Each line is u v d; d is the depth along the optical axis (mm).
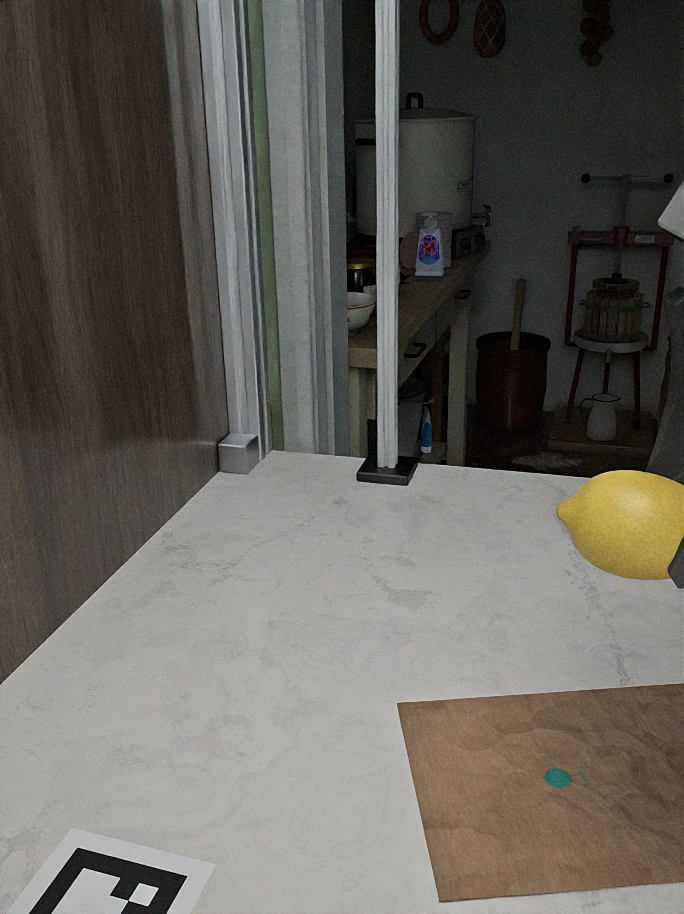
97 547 763
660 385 3693
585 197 3506
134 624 716
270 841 501
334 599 745
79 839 506
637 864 478
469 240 2496
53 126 650
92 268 717
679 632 686
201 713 609
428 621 710
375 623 709
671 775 541
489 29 3267
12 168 608
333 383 1396
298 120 1200
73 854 496
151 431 842
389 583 767
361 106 3337
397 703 611
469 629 697
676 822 506
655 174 3396
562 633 689
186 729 593
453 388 2994
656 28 3213
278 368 1365
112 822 518
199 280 917
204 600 748
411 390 2976
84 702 623
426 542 837
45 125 640
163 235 831
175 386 884
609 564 414
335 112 1314
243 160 904
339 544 837
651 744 567
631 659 655
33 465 662
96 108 703
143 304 805
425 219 2335
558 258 3627
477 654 666
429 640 684
